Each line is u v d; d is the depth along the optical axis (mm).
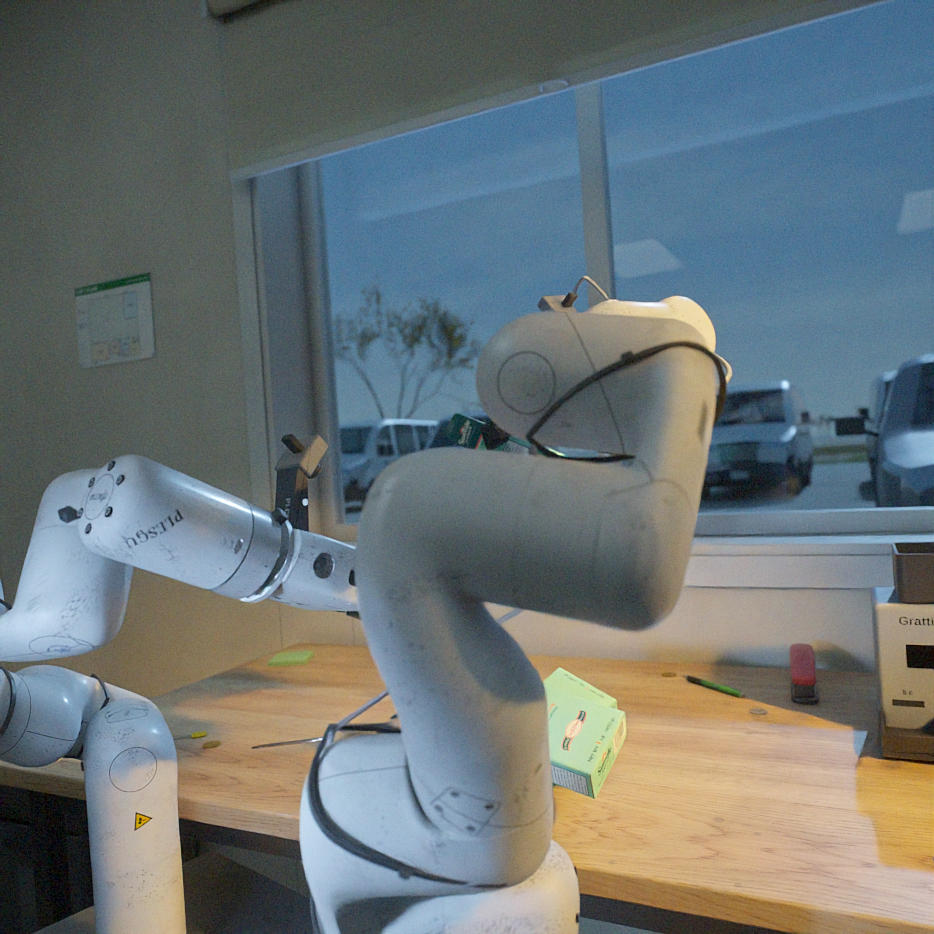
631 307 718
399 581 407
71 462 2171
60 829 1180
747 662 1417
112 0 2044
